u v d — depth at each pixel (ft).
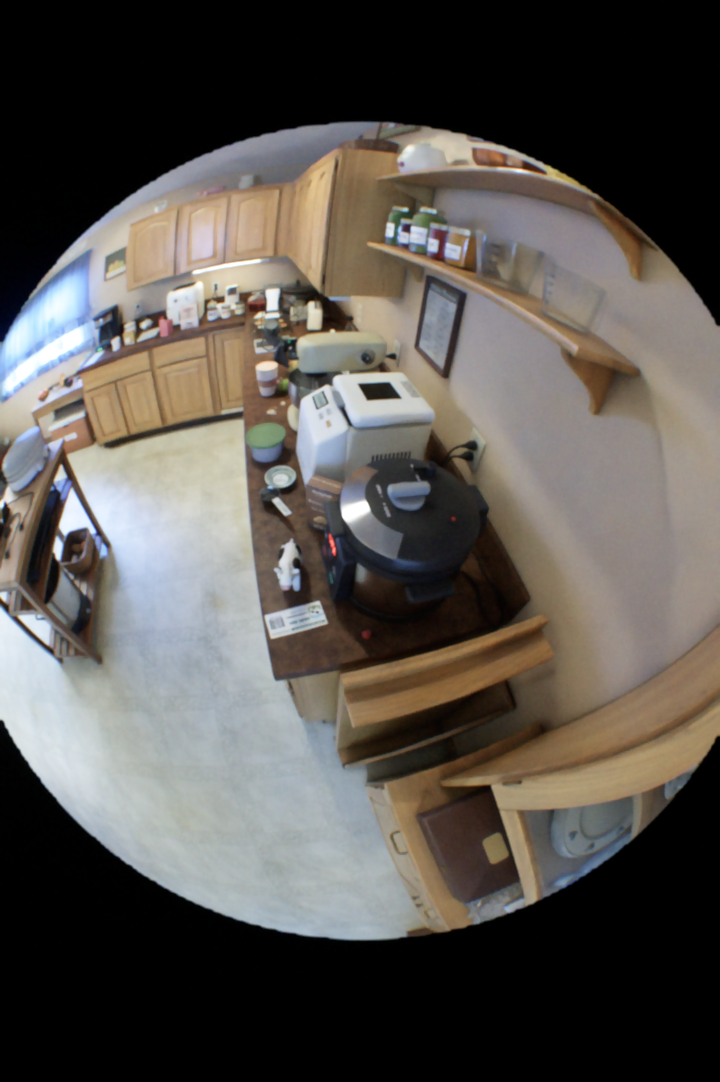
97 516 6.881
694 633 1.143
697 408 0.983
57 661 4.452
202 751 4.339
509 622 3.098
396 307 4.254
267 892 2.663
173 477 7.837
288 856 3.343
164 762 4.035
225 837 3.376
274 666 2.583
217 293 7.704
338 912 2.476
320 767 4.488
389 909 2.579
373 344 3.696
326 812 3.992
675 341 0.953
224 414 9.248
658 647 1.437
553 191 0.822
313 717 4.394
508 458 2.833
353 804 4.123
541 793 0.958
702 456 1.037
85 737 3.781
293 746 4.662
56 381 7.107
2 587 2.519
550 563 2.505
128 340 6.406
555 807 0.847
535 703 2.743
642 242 0.649
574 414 1.984
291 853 3.394
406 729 4.465
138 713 4.471
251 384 5.028
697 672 0.648
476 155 0.903
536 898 0.550
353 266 3.500
